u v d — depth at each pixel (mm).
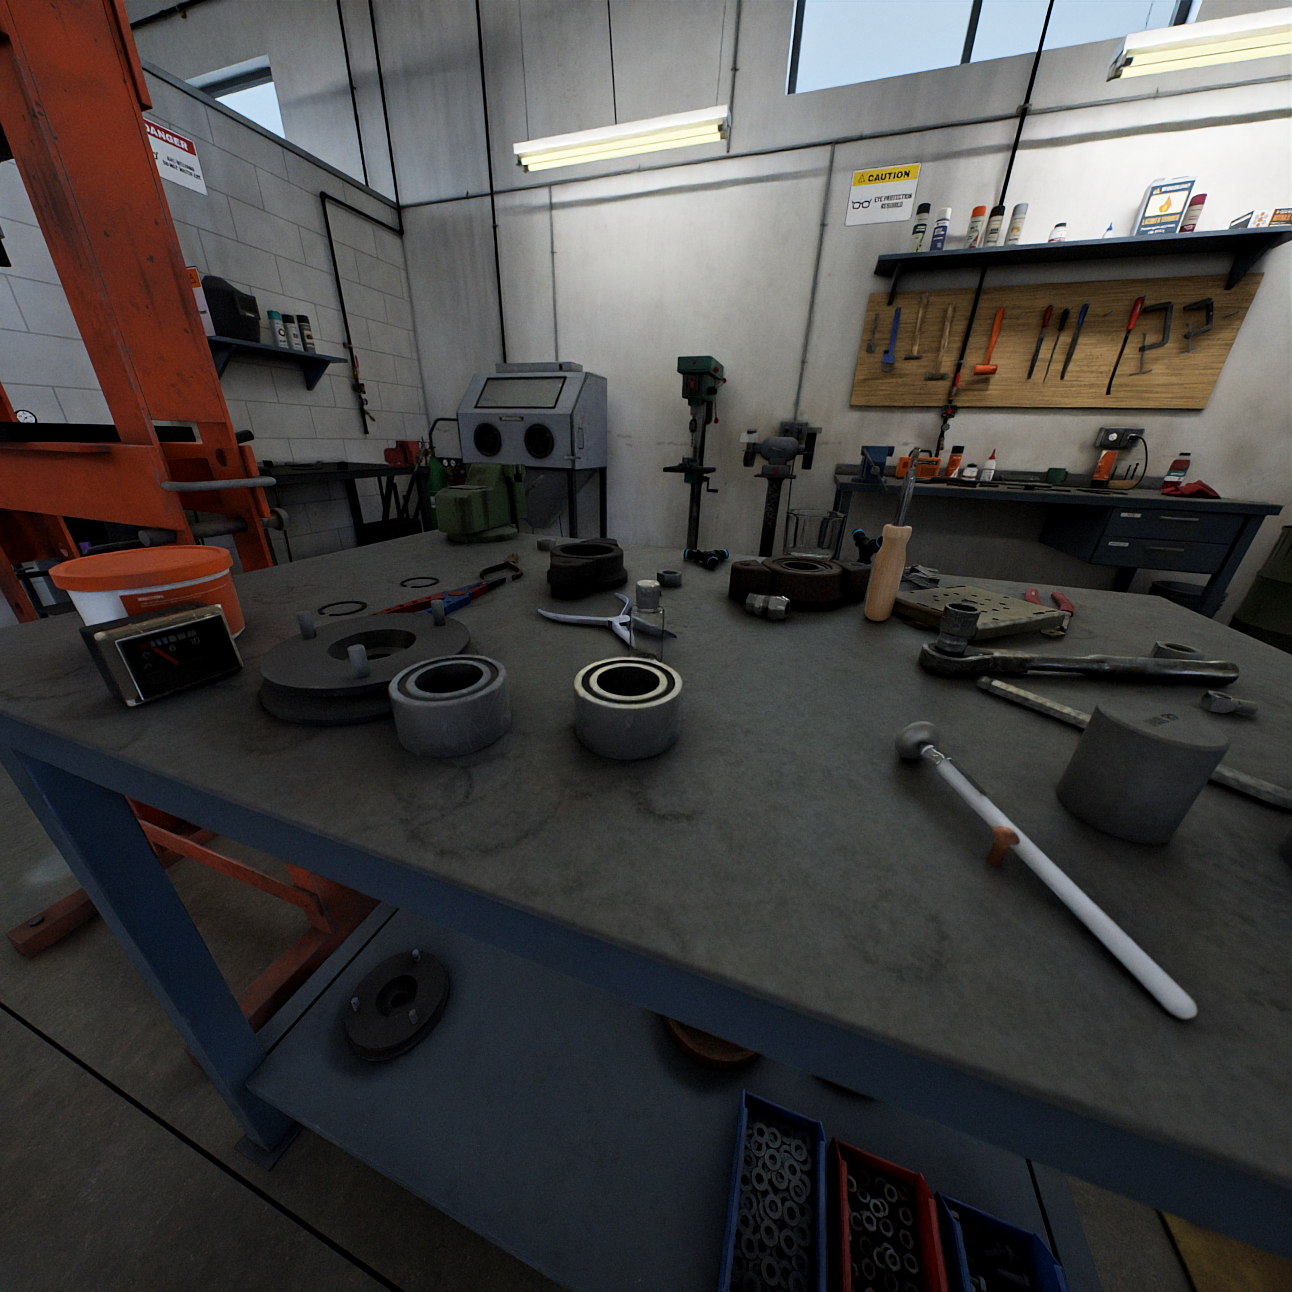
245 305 2455
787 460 2983
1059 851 229
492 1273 637
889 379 2887
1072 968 177
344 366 3291
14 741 340
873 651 449
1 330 1896
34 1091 797
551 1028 747
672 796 259
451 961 839
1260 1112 139
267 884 1010
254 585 590
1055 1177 603
